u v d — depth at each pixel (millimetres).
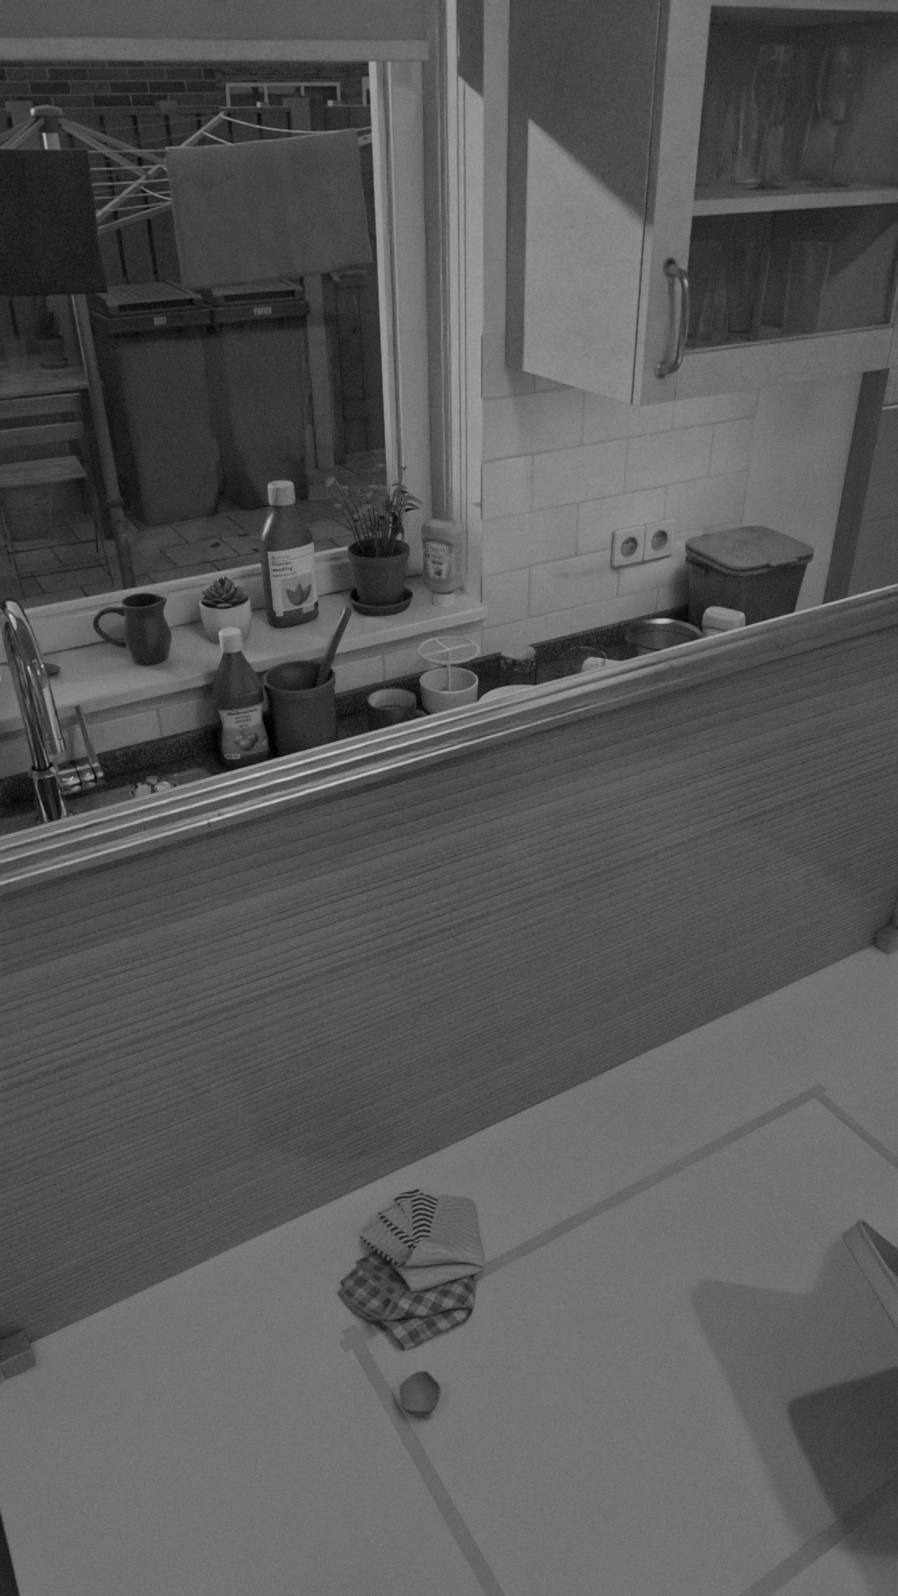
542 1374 1097
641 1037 1446
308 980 1097
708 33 1327
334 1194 1272
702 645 1153
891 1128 1353
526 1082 1362
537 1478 1014
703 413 2030
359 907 1087
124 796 1706
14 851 848
